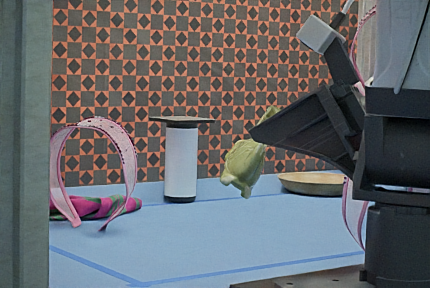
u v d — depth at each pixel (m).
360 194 0.718
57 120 1.558
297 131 0.833
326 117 0.829
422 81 0.686
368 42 1.937
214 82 1.748
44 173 0.427
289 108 0.830
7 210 0.427
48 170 0.428
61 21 1.547
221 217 1.331
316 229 1.257
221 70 1.756
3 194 0.425
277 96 1.845
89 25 1.579
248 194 0.853
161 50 1.671
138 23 1.637
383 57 0.696
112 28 1.607
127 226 1.237
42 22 0.420
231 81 1.772
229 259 1.053
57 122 1.558
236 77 1.779
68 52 1.559
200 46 1.722
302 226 1.277
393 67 0.693
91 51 1.586
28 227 0.424
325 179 1.679
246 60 1.790
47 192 0.429
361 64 1.958
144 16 1.643
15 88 0.423
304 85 1.885
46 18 0.421
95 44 1.589
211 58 1.739
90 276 0.950
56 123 1.557
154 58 1.664
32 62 0.419
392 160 0.714
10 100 0.423
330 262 1.052
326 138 0.830
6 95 0.422
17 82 0.421
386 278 0.700
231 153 0.891
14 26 0.421
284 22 1.839
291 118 0.839
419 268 0.694
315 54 1.896
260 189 1.630
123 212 1.323
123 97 1.632
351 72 0.852
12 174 0.427
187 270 0.992
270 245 1.140
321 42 0.826
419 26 0.666
